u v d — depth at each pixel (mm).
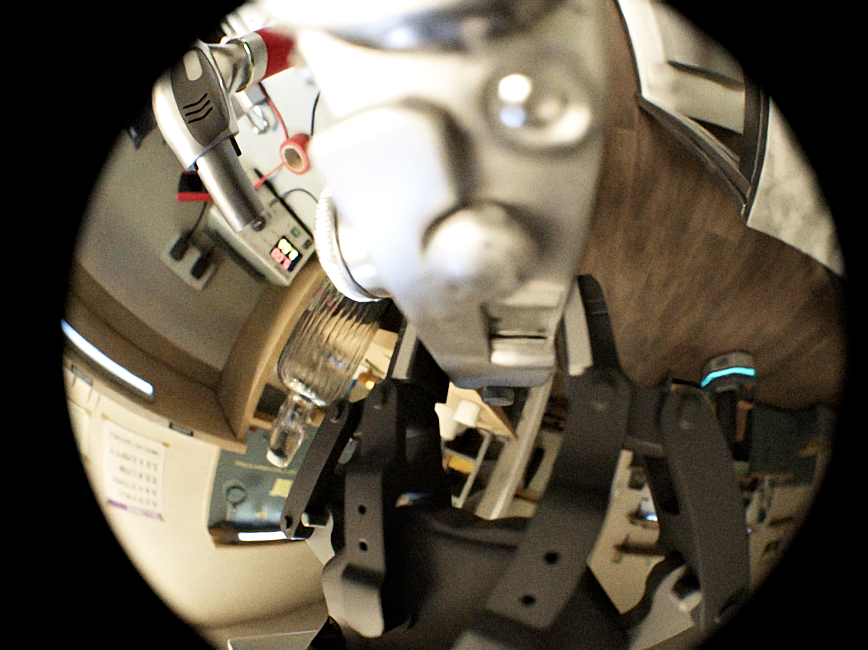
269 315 416
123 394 84
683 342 1172
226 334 431
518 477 2159
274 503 561
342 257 59
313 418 695
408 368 67
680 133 173
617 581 1124
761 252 386
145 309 203
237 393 341
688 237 640
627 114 401
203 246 314
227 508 382
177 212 223
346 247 55
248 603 285
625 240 861
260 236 268
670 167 466
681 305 956
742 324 720
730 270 585
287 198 278
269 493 547
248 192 74
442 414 850
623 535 1395
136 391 113
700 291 801
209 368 369
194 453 328
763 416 883
